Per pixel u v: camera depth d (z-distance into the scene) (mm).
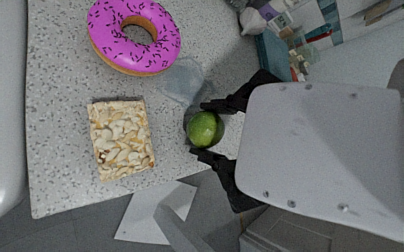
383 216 50
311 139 78
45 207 94
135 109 138
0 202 82
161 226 761
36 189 93
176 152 178
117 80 144
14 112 90
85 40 126
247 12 273
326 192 66
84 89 124
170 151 173
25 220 527
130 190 139
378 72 547
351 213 57
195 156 194
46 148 100
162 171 164
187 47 207
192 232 664
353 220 56
